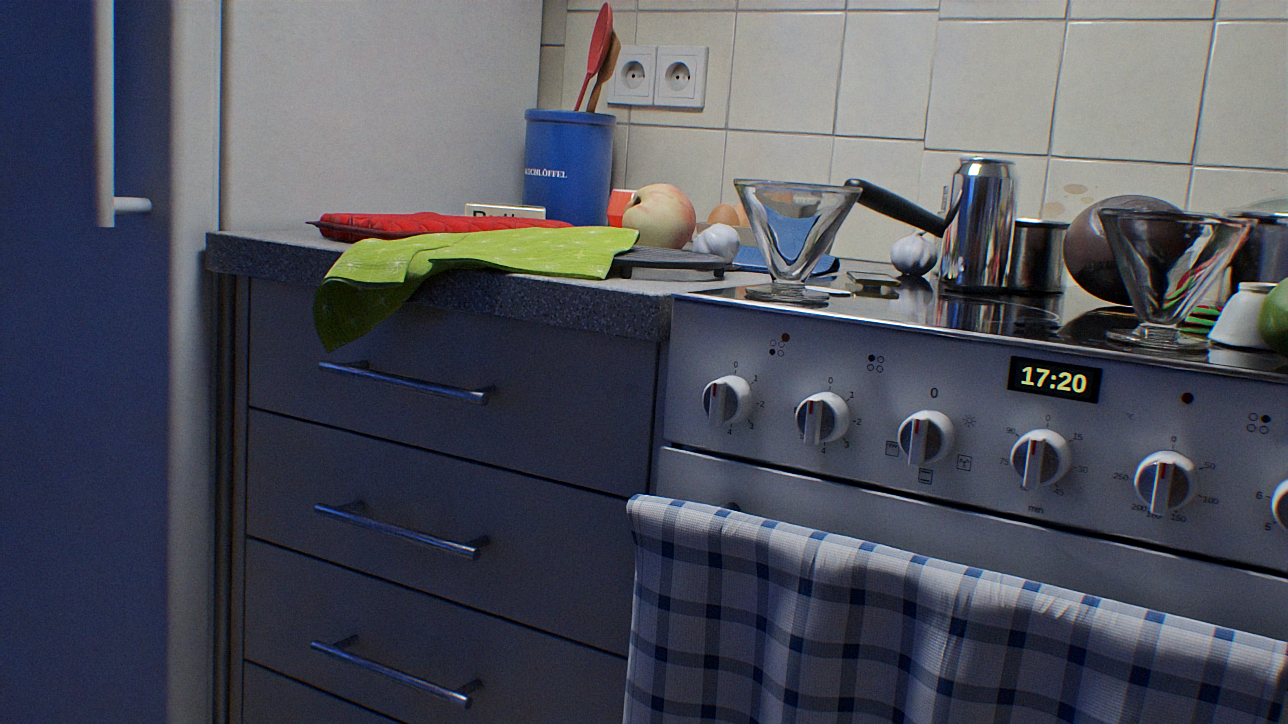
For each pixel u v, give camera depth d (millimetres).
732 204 1559
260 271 1155
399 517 1149
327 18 1301
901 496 873
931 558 791
